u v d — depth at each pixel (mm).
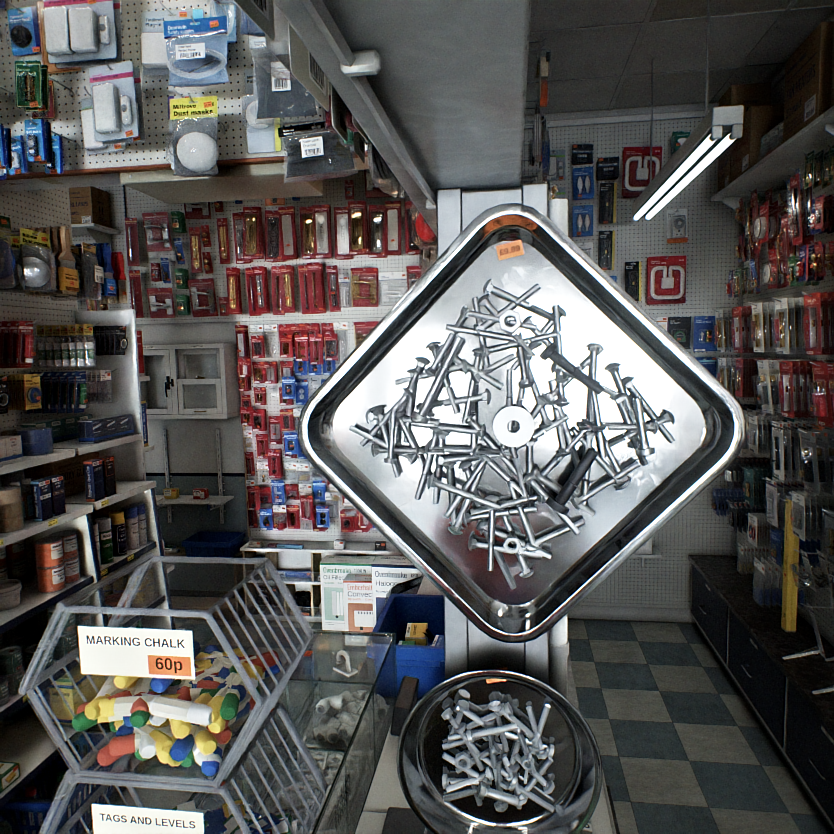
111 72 2015
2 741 2482
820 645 2669
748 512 3575
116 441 2971
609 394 535
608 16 2929
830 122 2454
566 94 3831
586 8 2856
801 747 2638
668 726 3178
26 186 2501
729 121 2205
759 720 3202
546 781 578
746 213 3680
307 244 4318
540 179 2409
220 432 4679
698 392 529
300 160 2084
